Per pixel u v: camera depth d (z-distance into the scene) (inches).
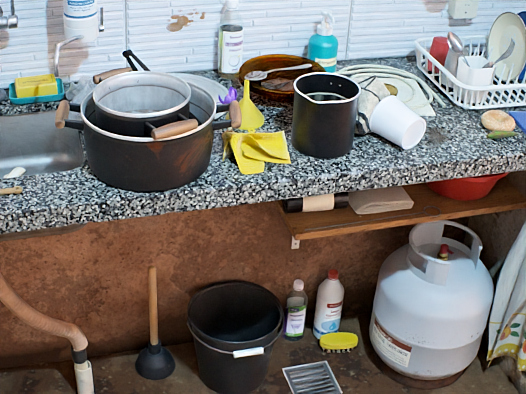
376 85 75.23
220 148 72.89
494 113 79.51
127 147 63.80
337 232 87.11
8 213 63.19
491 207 91.86
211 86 82.66
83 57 81.22
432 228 99.88
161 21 81.47
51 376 99.56
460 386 101.82
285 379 101.72
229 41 81.72
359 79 76.24
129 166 64.75
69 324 90.71
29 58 79.49
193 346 105.73
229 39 81.61
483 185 90.76
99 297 98.23
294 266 104.48
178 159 65.24
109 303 98.98
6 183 66.51
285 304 107.46
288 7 84.61
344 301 110.40
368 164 71.98
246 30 84.66
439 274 93.57
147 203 66.45
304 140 71.90
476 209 91.34
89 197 65.48
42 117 79.35
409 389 101.13
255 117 76.16
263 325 102.04
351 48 89.40
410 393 100.56
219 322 103.28
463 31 92.42
